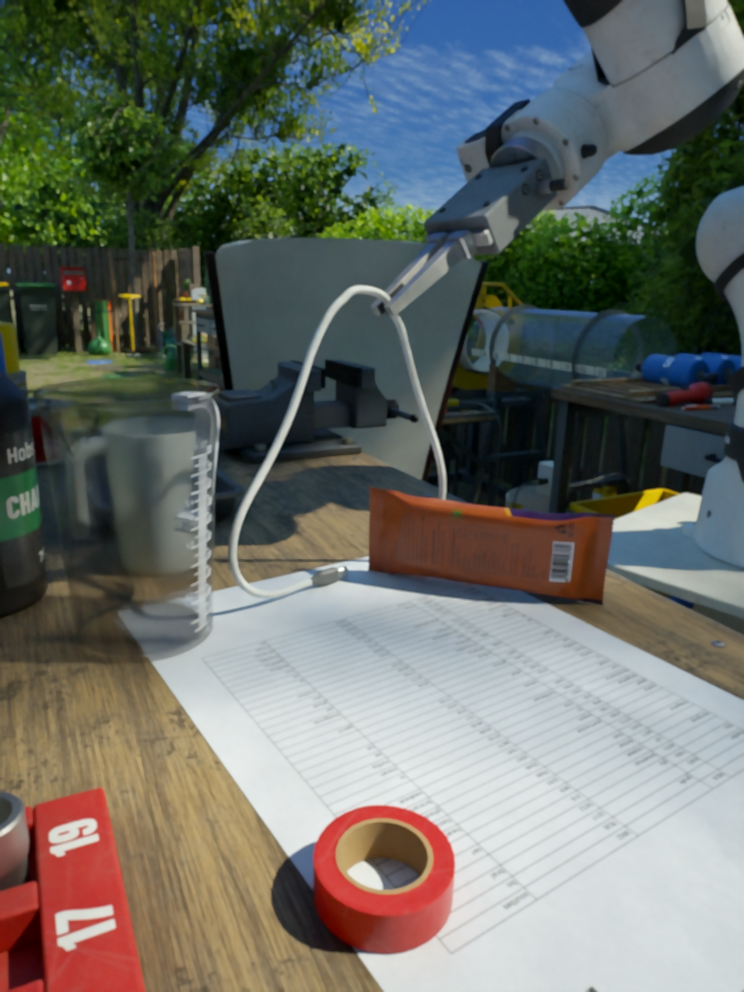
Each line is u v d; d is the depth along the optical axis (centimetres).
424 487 88.6
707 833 33.0
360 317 149.8
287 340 146.7
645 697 43.9
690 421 179.8
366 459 102.2
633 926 28.1
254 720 40.8
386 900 26.8
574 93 60.5
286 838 32.2
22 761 37.0
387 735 39.7
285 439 103.1
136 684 44.2
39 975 25.3
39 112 1432.6
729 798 35.3
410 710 42.0
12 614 53.1
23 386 68.5
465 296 155.8
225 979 25.7
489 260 869.0
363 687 44.3
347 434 161.7
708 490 79.6
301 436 104.1
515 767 37.2
